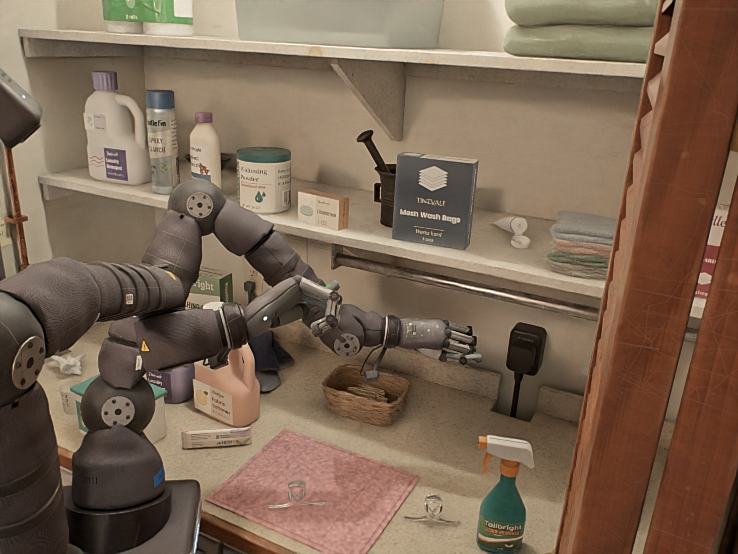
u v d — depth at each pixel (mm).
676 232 266
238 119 1819
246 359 1439
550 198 1481
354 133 1664
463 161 1198
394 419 1519
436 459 1405
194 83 1854
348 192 1657
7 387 487
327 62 1617
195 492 1128
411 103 1568
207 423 1495
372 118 1628
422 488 1313
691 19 241
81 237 1844
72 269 599
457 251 1238
